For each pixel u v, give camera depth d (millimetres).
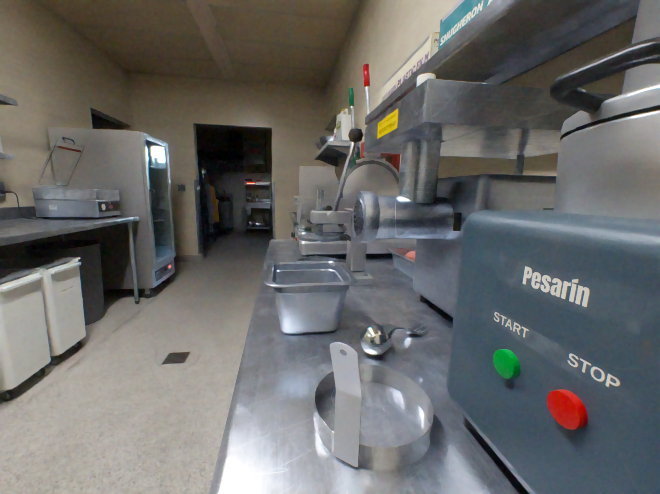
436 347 476
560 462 189
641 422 146
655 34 220
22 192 2448
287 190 4833
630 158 184
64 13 2828
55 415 1476
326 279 629
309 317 497
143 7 2711
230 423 312
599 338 165
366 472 258
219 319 2634
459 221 490
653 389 141
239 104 4482
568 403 178
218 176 8416
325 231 1090
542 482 202
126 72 4128
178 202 4610
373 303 665
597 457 167
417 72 916
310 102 4633
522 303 218
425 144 504
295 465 264
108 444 1314
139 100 4269
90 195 2414
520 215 231
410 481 251
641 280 146
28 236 1608
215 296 3217
